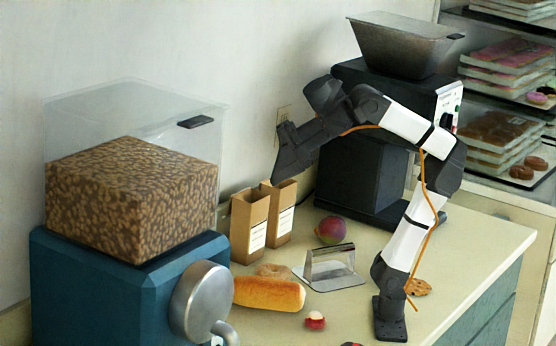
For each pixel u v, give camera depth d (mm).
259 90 2376
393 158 2643
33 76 1601
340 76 2537
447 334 2330
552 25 3364
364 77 2512
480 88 3439
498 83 3406
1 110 1548
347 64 2564
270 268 2246
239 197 2255
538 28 3262
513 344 3568
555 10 3610
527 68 3472
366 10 2815
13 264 1684
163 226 1565
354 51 2823
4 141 1576
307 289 2221
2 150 1578
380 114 1901
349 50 2790
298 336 2011
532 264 3443
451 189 2030
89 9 1690
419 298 2285
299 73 2547
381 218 2631
